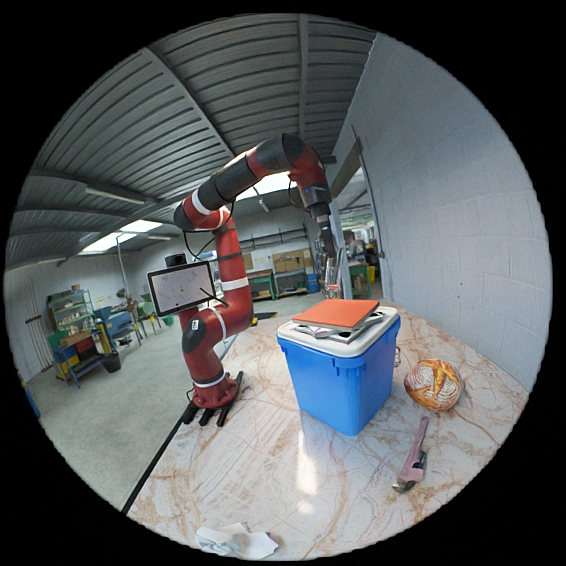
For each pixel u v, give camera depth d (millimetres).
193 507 272
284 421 597
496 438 175
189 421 631
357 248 15095
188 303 698
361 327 501
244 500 312
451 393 413
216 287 13634
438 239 1091
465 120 452
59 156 900
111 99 733
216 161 2622
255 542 169
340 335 485
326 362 441
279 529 217
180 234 7147
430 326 962
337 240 4372
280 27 526
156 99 1048
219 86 1165
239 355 1171
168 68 720
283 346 584
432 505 130
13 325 1628
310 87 1353
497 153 359
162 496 287
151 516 186
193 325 628
